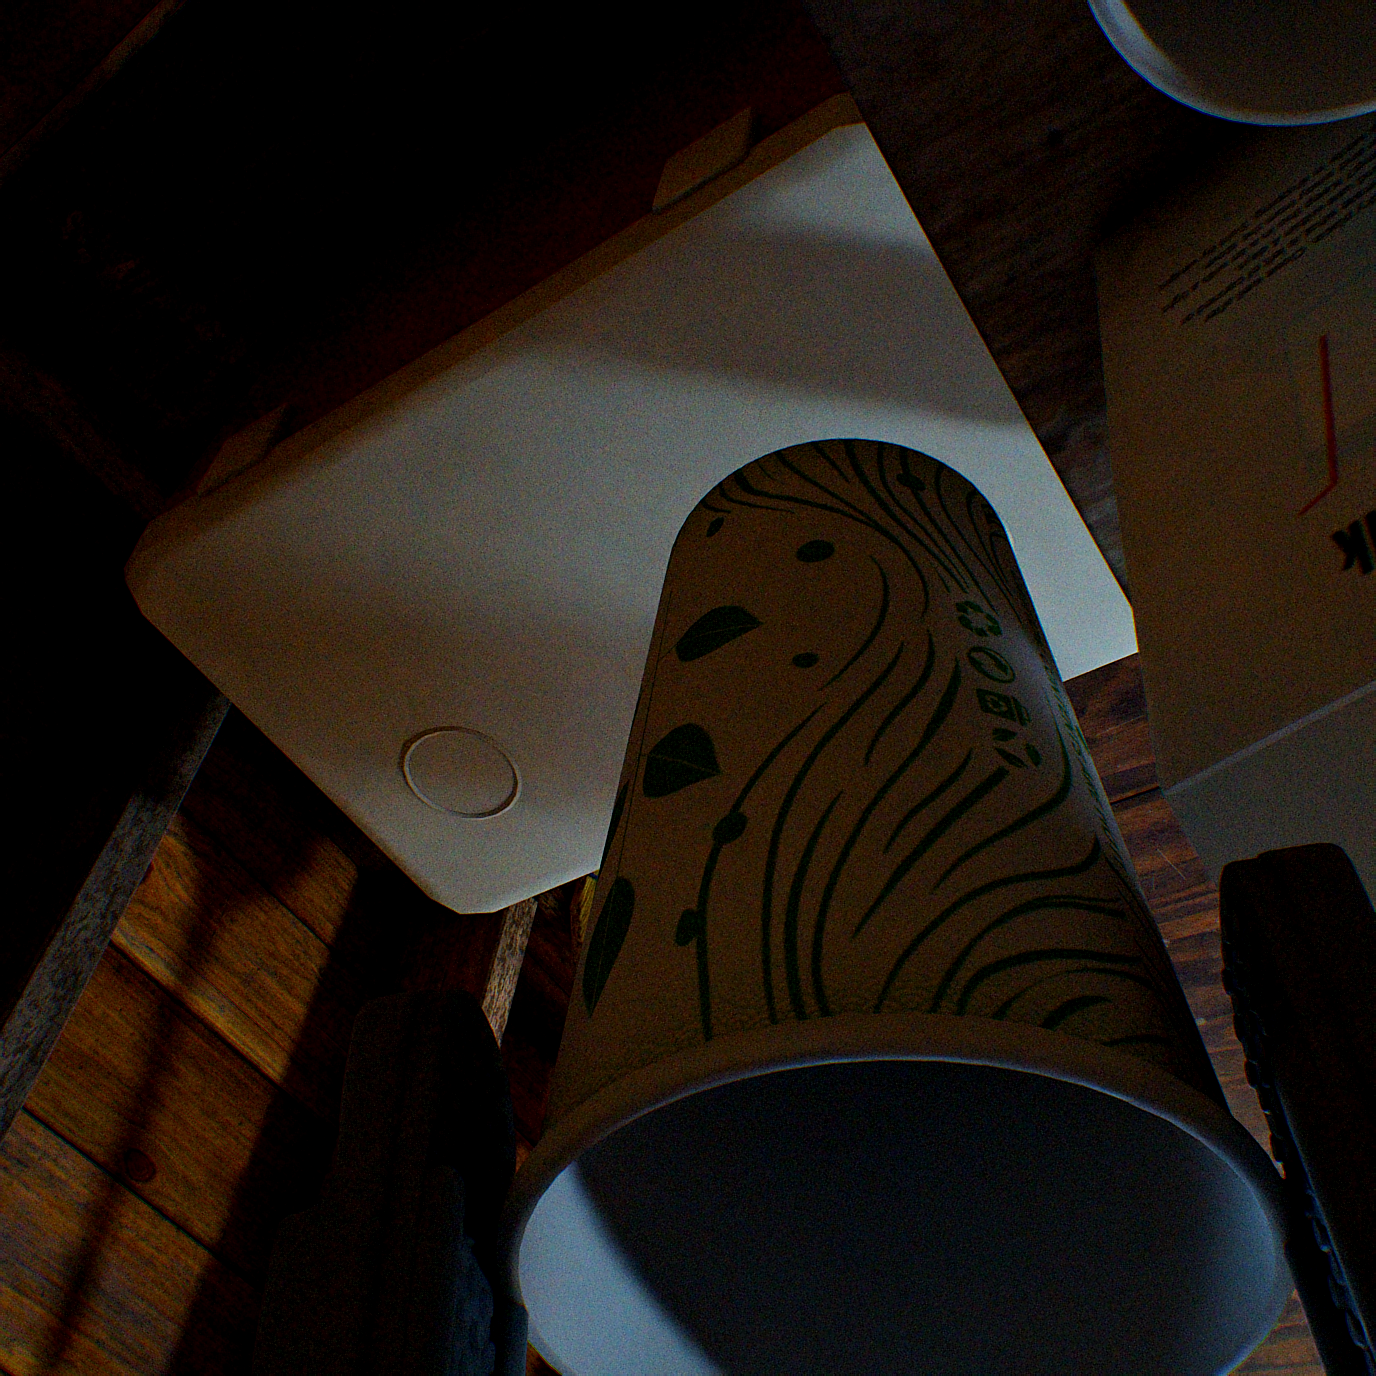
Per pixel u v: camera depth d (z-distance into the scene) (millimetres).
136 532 1475
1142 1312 185
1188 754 260
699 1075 143
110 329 1397
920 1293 202
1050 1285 195
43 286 1379
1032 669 198
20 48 238
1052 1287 195
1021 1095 211
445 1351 143
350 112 1248
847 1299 202
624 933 170
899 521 211
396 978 1701
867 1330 200
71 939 1200
